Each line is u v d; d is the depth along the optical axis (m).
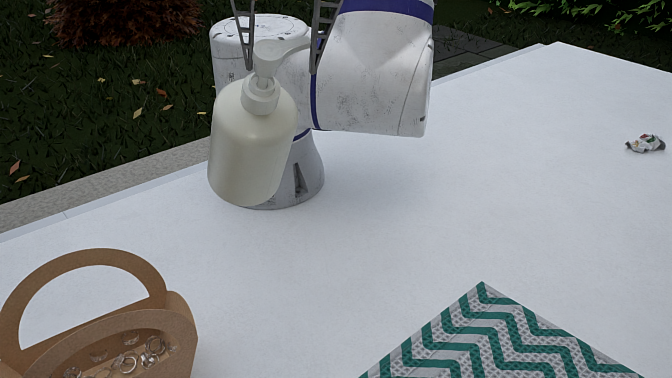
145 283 0.711
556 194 1.044
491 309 0.796
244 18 0.974
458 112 1.334
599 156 1.160
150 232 0.950
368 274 0.862
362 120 0.907
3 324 0.631
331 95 0.890
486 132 1.249
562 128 1.265
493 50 4.232
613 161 1.143
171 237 0.939
